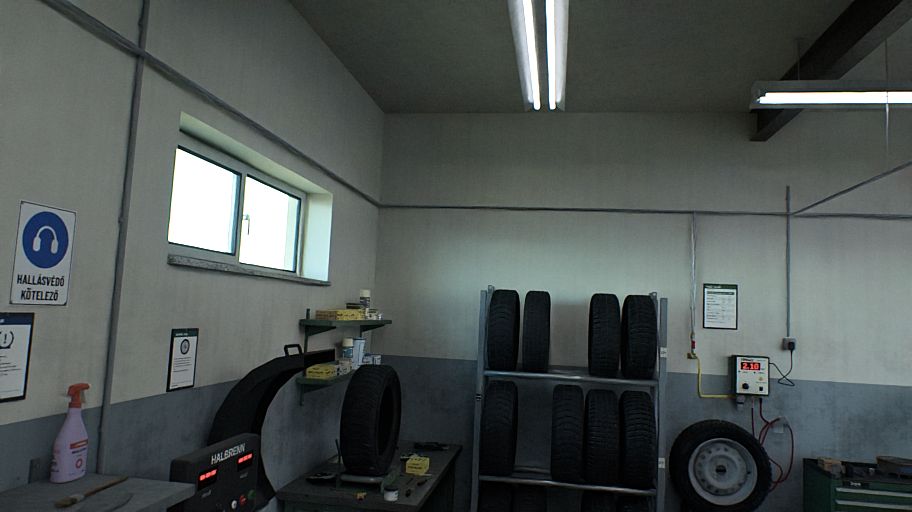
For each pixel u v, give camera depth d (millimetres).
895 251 4242
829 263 4303
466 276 4705
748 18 3128
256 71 2869
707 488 4283
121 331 2033
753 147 4464
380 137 4854
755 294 4361
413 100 4603
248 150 2875
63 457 1691
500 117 4789
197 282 2454
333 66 3821
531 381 4549
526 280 4629
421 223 4804
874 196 4299
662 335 3914
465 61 3842
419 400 4667
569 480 3960
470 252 4719
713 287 4405
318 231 3873
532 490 4078
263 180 3359
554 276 4599
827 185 4356
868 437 4153
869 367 4195
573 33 3392
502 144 4764
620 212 4569
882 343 4197
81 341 1862
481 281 4683
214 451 2017
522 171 4718
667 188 4532
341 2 3170
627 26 3279
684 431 4083
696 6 3036
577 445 3830
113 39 1952
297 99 3321
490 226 4715
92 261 1896
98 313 1928
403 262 4796
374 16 3306
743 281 4382
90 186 1878
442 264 4745
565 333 4544
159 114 2189
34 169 1675
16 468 1646
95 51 1879
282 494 3202
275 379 2846
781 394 4267
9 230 1604
